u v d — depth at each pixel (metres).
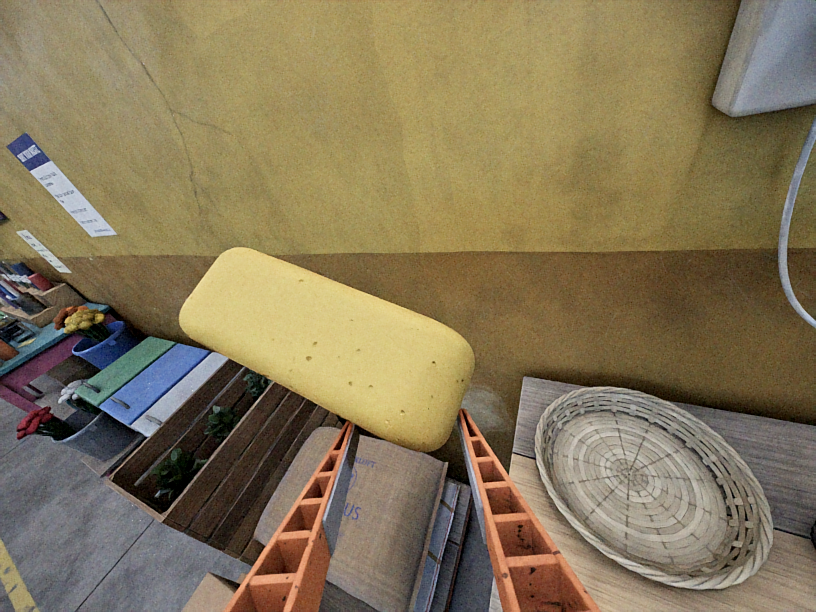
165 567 1.258
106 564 1.330
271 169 0.586
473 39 0.341
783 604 0.331
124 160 0.768
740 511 0.387
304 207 0.614
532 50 0.326
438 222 0.509
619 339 0.509
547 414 0.521
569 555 0.405
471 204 0.465
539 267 0.485
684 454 0.458
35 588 1.327
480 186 0.442
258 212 0.683
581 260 0.450
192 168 0.680
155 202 0.834
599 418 0.531
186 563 1.250
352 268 0.672
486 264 0.522
